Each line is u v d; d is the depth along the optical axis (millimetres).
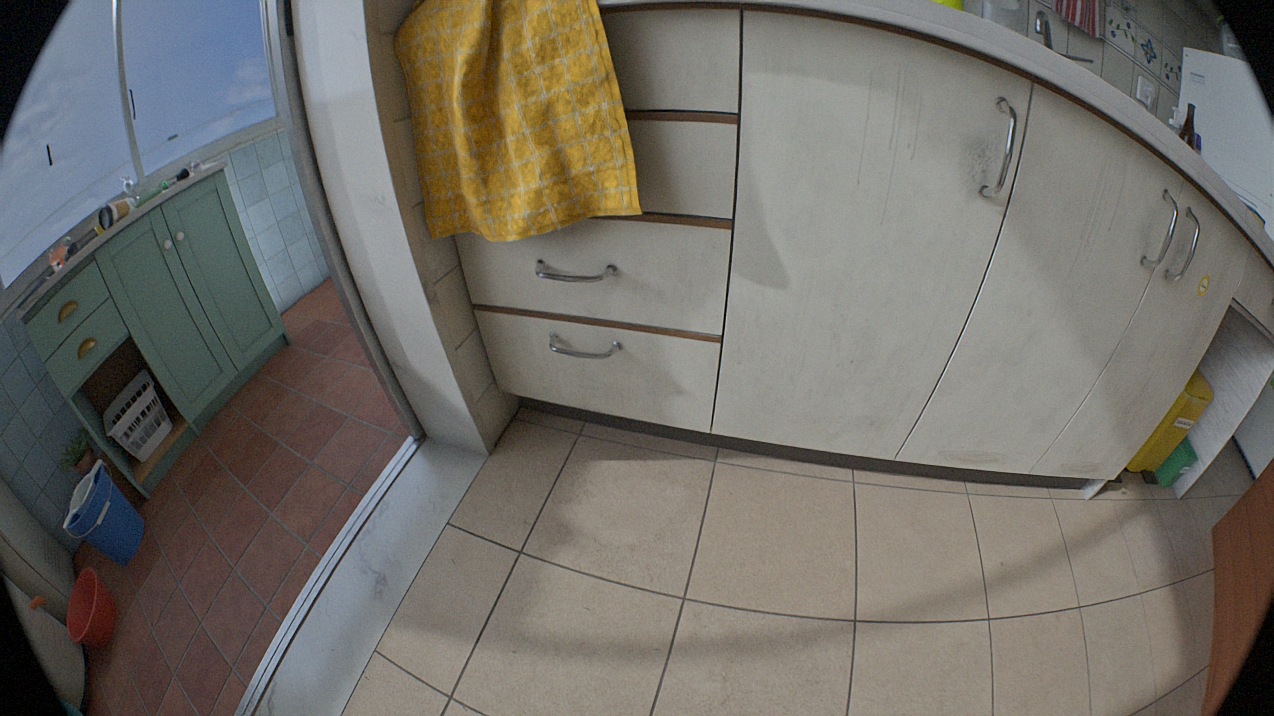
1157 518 472
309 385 1136
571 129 462
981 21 232
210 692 310
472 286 747
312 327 1444
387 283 652
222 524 665
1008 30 222
